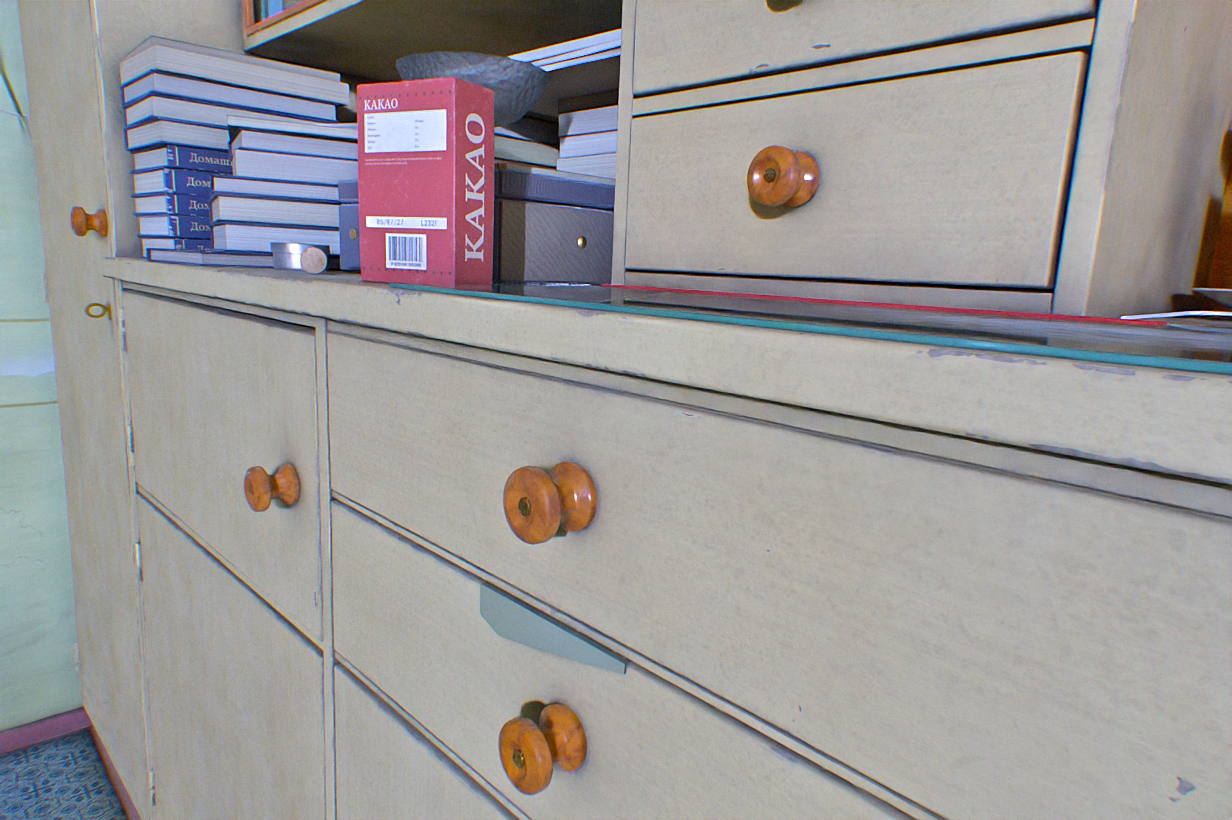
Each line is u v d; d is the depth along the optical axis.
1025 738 0.234
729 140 0.531
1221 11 0.459
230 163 0.891
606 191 0.669
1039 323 0.314
